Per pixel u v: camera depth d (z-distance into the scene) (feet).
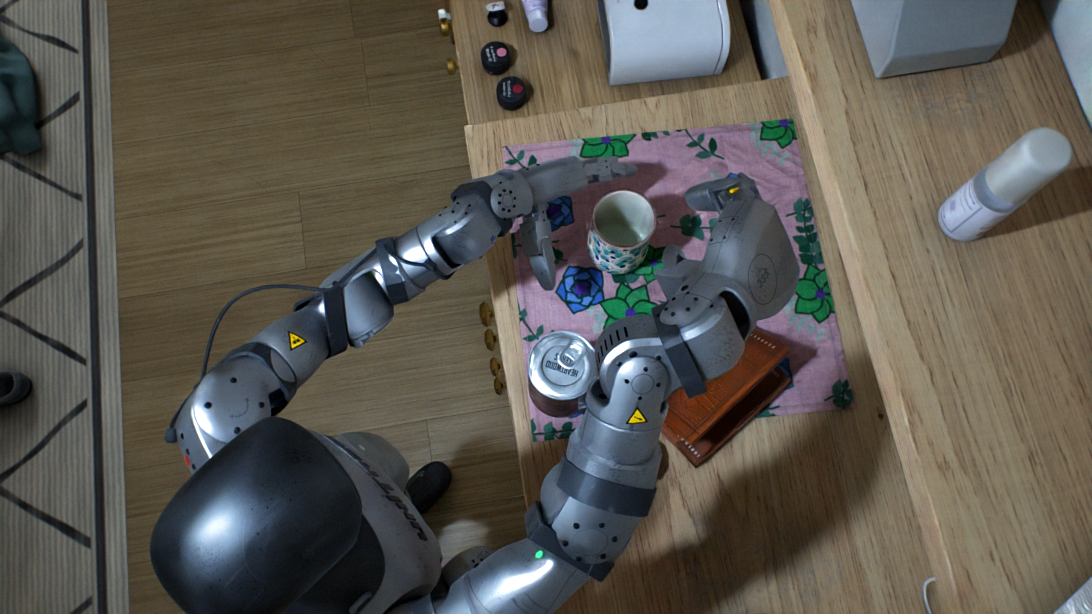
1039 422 1.965
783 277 2.197
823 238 3.633
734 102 3.816
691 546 3.280
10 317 6.454
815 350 3.491
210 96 6.999
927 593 3.231
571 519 2.150
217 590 1.825
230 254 6.613
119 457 6.167
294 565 1.868
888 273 2.066
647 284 3.573
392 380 6.334
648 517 3.310
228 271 6.574
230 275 6.565
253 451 1.917
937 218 2.106
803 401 3.434
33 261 6.580
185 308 6.491
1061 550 1.885
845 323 3.528
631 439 2.057
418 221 6.689
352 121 6.934
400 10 7.227
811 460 3.371
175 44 7.137
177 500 1.900
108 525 6.026
